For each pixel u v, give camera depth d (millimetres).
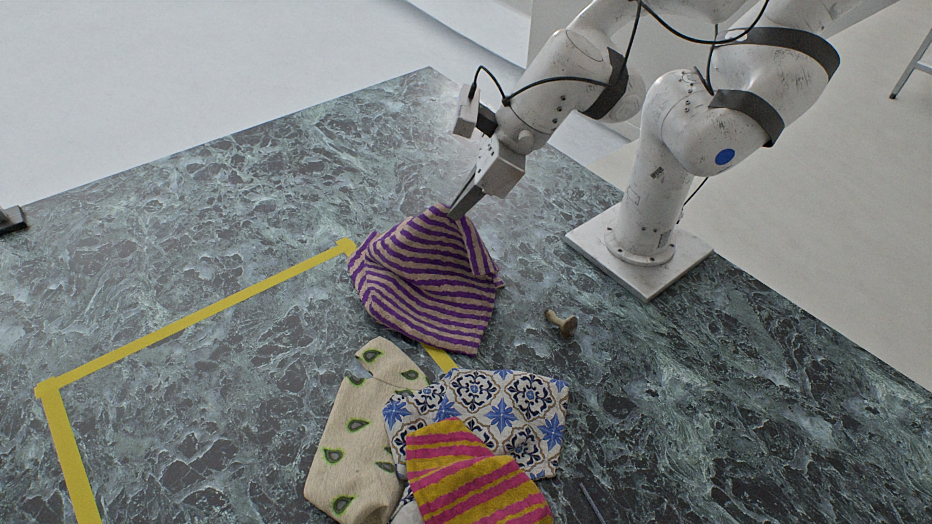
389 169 1124
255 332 828
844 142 2829
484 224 1011
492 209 1042
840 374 796
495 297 887
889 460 706
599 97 637
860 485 682
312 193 1064
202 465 683
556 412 729
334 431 708
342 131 1220
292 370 782
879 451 714
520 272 927
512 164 664
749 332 847
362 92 1344
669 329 848
